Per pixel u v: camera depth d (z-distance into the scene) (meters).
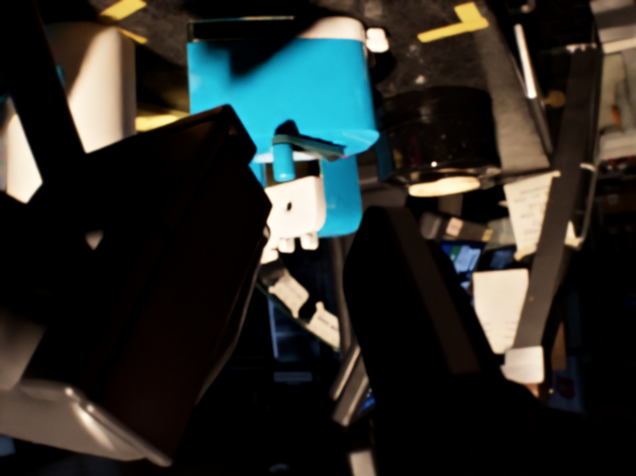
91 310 0.101
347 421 0.665
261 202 0.152
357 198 0.532
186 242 0.122
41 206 0.156
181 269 0.119
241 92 0.294
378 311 0.091
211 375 0.135
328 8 0.301
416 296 0.080
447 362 0.073
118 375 0.098
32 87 0.125
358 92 0.308
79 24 0.271
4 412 0.116
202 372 0.120
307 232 0.492
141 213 0.120
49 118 0.129
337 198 0.506
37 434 0.116
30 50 0.123
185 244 0.121
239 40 0.297
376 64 0.394
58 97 0.130
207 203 0.130
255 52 0.298
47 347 0.099
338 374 0.692
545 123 0.710
